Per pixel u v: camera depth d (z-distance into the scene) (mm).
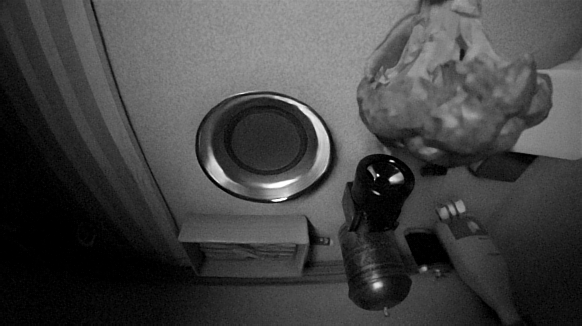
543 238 303
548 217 297
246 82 221
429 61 148
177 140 257
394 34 198
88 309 348
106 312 351
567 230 262
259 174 298
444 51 148
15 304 314
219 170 277
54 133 230
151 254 414
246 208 341
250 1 175
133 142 251
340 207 353
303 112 243
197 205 331
